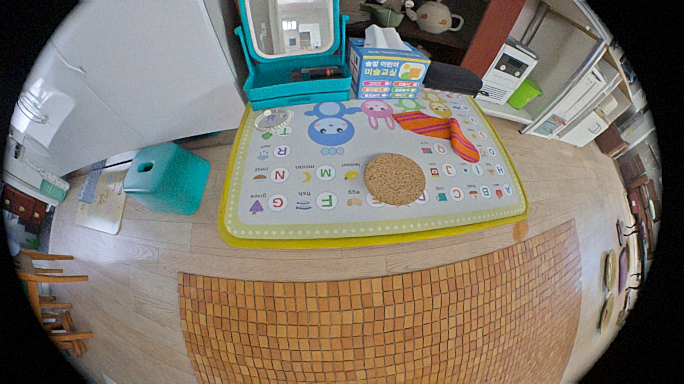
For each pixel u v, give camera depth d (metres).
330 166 0.298
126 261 0.438
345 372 0.326
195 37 0.197
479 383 0.230
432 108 0.367
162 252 0.474
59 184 0.456
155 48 0.182
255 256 0.488
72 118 0.200
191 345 0.331
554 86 0.410
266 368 0.325
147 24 0.123
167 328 0.348
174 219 0.528
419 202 0.272
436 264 0.472
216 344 0.348
